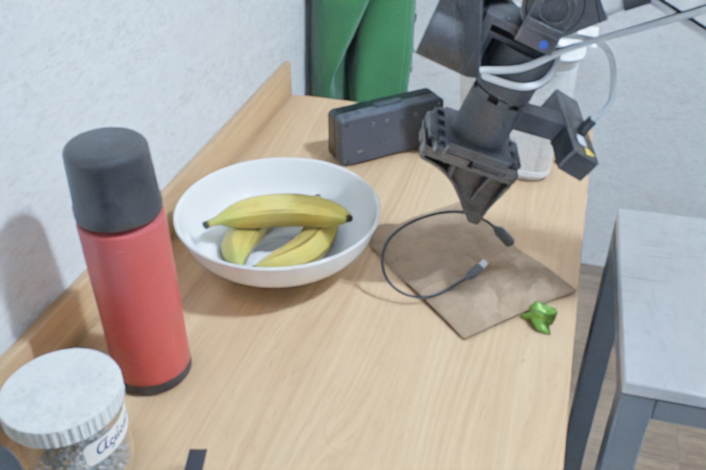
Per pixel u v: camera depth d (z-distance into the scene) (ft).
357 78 4.513
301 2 4.417
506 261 3.043
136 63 2.848
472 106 2.434
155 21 2.929
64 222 2.583
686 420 2.399
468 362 2.616
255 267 2.617
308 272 2.660
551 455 2.299
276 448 2.322
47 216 2.491
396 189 3.536
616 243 3.080
